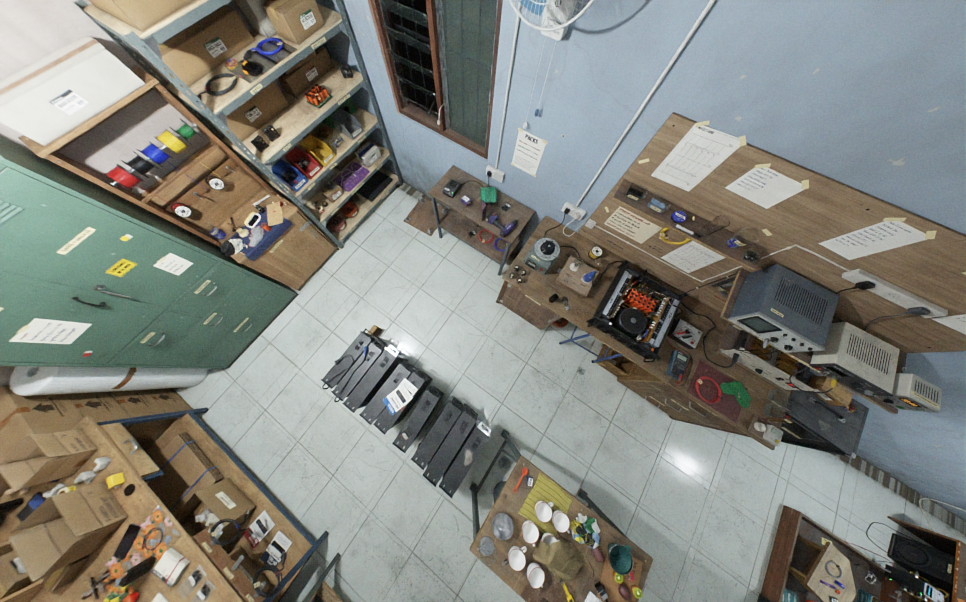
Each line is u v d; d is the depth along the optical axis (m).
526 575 1.451
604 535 1.512
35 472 1.532
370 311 2.835
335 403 2.538
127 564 1.481
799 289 1.321
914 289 1.147
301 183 2.223
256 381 2.615
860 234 1.108
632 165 1.448
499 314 2.804
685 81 1.066
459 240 3.103
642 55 1.081
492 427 2.451
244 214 2.267
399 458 2.381
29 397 1.732
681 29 0.962
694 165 1.269
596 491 2.277
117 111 1.474
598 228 1.977
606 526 1.525
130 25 1.180
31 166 1.158
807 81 0.888
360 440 2.432
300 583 2.105
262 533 2.041
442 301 2.860
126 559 1.489
